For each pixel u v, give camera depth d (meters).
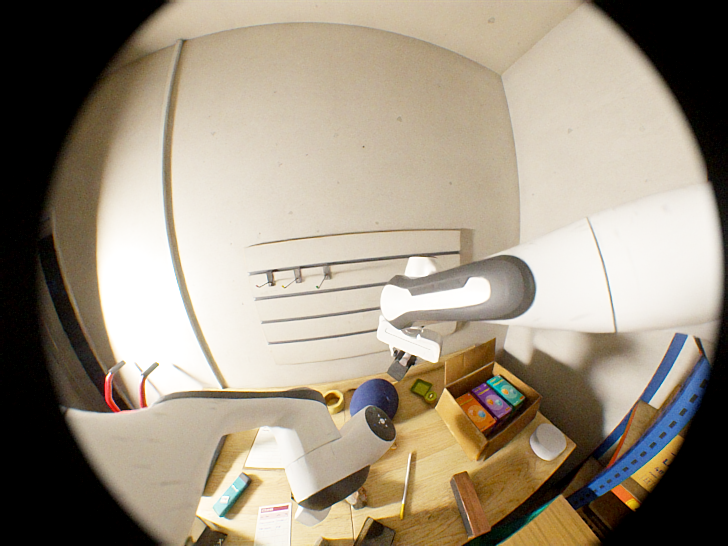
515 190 0.726
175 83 0.244
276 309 0.546
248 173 0.440
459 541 0.150
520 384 0.467
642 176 0.202
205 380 0.528
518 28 0.272
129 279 0.351
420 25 0.361
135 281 0.363
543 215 0.631
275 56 0.337
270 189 0.475
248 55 0.305
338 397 0.643
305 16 0.287
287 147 0.456
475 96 0.560
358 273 0.595
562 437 0.269
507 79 0.536
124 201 0.288
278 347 0.575
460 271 0.156
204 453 0.055
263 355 0.583
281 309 0.551
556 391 0.562
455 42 0.423
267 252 0.501
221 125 0.364
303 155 0.477
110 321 0.328
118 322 0.346
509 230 0.763
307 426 0.170
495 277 0.122
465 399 0.488
